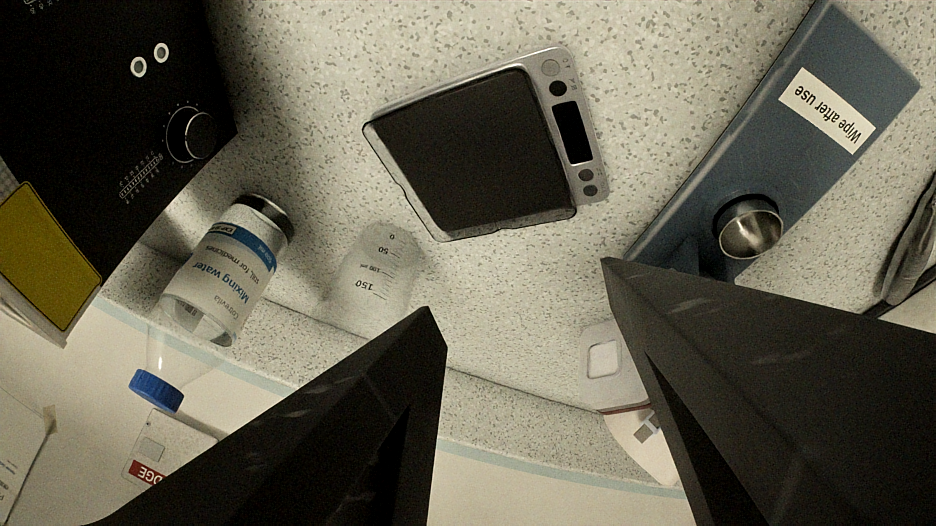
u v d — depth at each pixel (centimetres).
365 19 18.9
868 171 18.1
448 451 45.3
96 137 14.0
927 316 20.5
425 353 6.6
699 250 25.2
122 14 13.0
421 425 5.9
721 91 18.0
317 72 21.9
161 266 41.6
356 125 24.5
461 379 48.6
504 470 46.2
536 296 34.7
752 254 22.0
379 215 30.6
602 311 34.6
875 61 12.6
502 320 38.6
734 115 18.7
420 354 6.4
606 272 6.1
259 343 41.7
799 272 26.0
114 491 28.3
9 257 10.4
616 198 25.1
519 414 48.5
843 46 12.9
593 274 31.1
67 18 10.2
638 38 17.1
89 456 28.8
